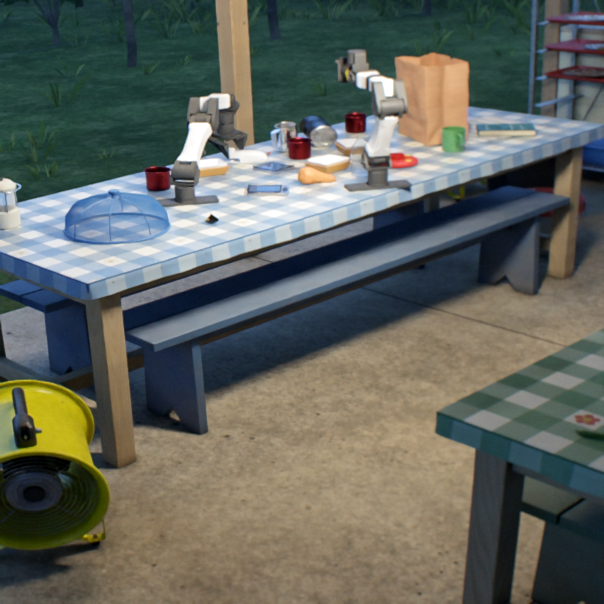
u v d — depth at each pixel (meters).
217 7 4.512
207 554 2.754
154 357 3.428
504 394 2.095
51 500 2.739
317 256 3.732
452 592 2.513
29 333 4.256
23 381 2.993
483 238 4.116
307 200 3.453
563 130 4.085
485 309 4.125
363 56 3.535
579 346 2.271
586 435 1.907
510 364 3.654
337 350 3.882
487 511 2.119
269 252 4.951
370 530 2.793
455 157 3.821
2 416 2.869
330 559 2.687
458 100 3.947
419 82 3.948
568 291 4.226
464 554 2.653
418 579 2.574
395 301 4.276
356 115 4.321
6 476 2.767
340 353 3.856
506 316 4.045
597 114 5.795
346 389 3.583
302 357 3.850
